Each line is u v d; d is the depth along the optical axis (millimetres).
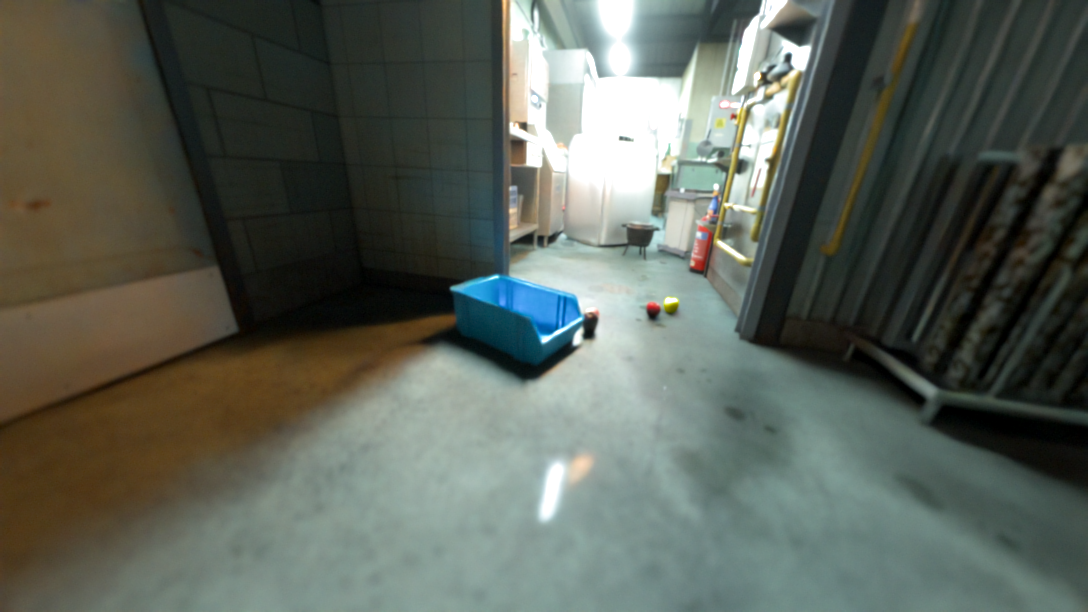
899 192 1186
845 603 549
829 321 1369
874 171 1183
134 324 989
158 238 1015
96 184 884
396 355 1202
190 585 525
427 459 777
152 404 901
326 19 1467
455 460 779
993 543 658
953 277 1040
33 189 791
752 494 735
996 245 871
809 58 1178
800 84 1257
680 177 5581
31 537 578
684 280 2340
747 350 1384
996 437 955
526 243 3311
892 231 1218
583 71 4186
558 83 4297
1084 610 557
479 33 1337
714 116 5065
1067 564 627
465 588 540
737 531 654
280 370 1078
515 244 3234
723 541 634
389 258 1803
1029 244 801
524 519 654
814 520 684
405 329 1400
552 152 3108
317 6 1440
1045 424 1023
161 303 1042
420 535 615
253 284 1323
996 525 695
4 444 755
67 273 859
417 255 1753
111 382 975
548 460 793
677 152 5546
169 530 600
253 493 675
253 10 1210
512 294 1553
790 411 1017
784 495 736
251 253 1302
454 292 1325
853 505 722
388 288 1865
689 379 1155
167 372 1037
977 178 961
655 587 556
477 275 1705
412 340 1313
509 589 542
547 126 4498
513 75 2733
